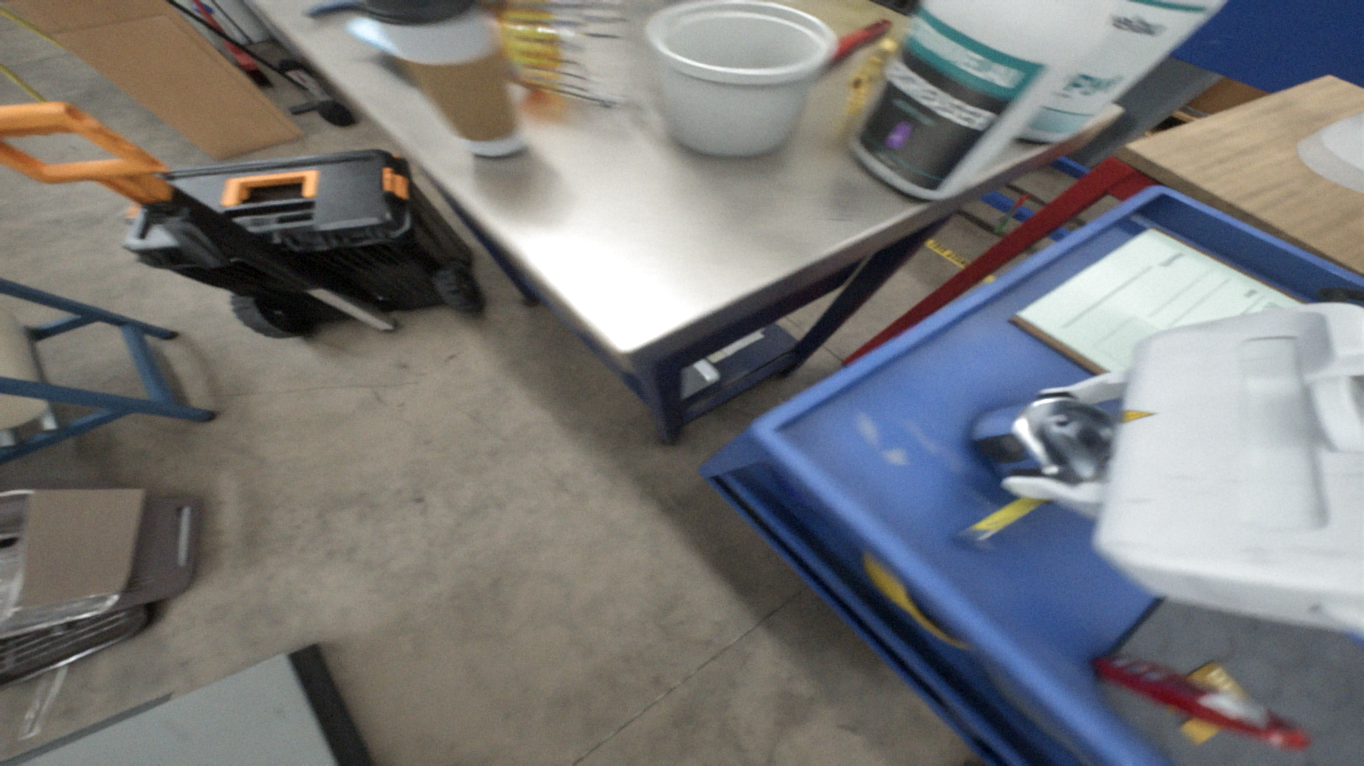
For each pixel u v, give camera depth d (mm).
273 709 684
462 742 790
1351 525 121
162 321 1211
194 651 844
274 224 868
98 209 1414
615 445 1078
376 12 197
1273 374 175
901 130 258
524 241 256
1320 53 765
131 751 528
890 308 1322
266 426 1072
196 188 911
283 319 1130
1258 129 461
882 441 262
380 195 905
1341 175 414
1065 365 294
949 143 241
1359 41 730
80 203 1424
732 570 947
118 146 565
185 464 1020
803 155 306
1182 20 234
